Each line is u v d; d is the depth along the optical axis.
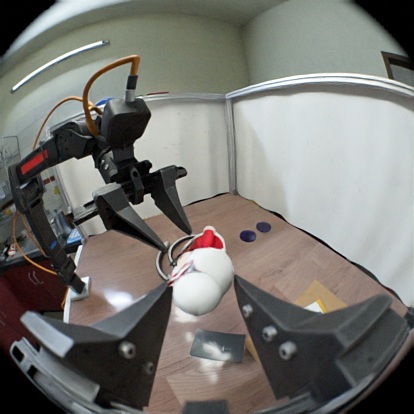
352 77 0.147
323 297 0.275
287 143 0.525
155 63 0.877
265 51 0.889
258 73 1.143
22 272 0.458
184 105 0.639
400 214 0.155
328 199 0.422
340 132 0.300
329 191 0.411
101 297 0.342
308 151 0.435
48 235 0.234
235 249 0.524
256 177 0.762
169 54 0.874
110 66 0.077
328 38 0.293
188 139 0.731
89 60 0.566
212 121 0.744
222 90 1.255
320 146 0.387
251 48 0.996
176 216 0.162
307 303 0.279
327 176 0.402
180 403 0.092
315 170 0.438
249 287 0.066
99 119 0.150
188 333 0.268
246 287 0.066
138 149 0.631
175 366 0.185
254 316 0.052
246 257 0.483
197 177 0.852
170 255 0.503
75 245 0.689
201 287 0.058
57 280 0.684
